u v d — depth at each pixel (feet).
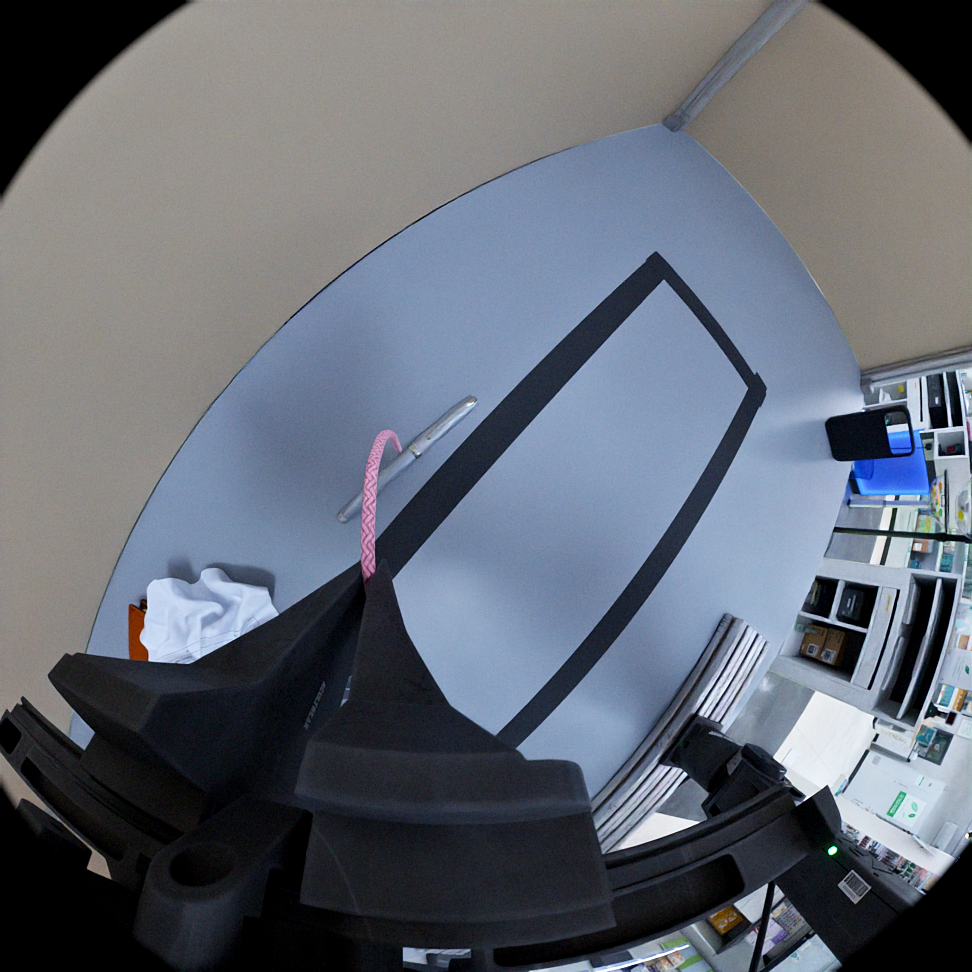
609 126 0.936
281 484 0.750
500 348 0.887
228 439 0.711
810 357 1.300
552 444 0.918
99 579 0.529
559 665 0.921
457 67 0.349
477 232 0.873
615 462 0.965
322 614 0.214
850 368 1.474
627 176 1.029
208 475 0.695
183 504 0.673
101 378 0.313
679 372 1.035
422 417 0.837
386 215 0.704
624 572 0.971
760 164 1.056
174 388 0.527
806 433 1.249
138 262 0.252
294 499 0.758
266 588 0.673
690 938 2.578
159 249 0.272
